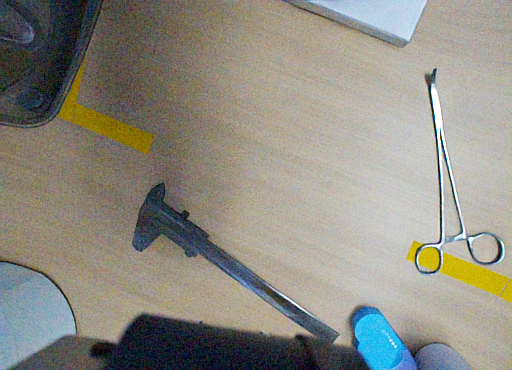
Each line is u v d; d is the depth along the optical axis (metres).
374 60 0.233
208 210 0.268
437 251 0.251
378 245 0.256
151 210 0.271
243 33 0.241
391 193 0.248
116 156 0.270
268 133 0.252
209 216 0.269
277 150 0.253
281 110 0.247
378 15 0.214
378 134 0.242
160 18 0.247
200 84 0.252
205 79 0.251
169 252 0.279
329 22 0.233
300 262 0.266
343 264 0.262
